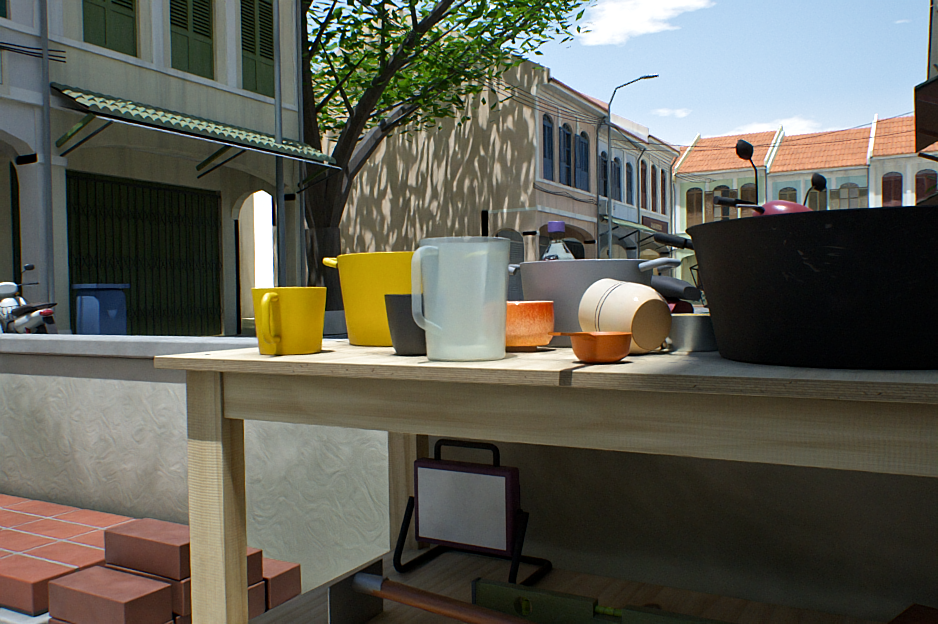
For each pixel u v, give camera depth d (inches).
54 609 56.98
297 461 74.13
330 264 55.53
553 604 47.28
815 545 52.69
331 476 72.24
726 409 31.54
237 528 45.85
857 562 51.50
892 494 50.40
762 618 48.44
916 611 42.73
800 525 53.10
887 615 50.76
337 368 39.13
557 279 46.87
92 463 88.57
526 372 34.19
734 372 31.36
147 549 58.58
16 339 93.33
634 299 39.78
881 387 27.64
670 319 40.61
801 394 28.90
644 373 31.72
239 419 45.97
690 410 32.23
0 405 96.64
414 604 45.56
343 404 40.77
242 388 44.14
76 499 90.15
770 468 53.90
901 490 50.15
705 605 50.59
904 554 50.18
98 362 87.49
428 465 56.66
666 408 32.70
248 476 77.20
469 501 55.11
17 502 91.31
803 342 32.64
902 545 50.22
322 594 53.43
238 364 42.34
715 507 55.75
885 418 28.84
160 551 57.87
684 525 56.85
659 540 57.76
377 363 38.20
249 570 62.78
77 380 89.36
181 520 81.95
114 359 86.18
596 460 59.90
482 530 54.71
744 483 54.75
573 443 34.73
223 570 45.04
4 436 96.45
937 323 30.63
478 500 54.76
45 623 64.85
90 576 58.18
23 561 70.37
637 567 58.63
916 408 28.36
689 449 32.30
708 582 56.16
